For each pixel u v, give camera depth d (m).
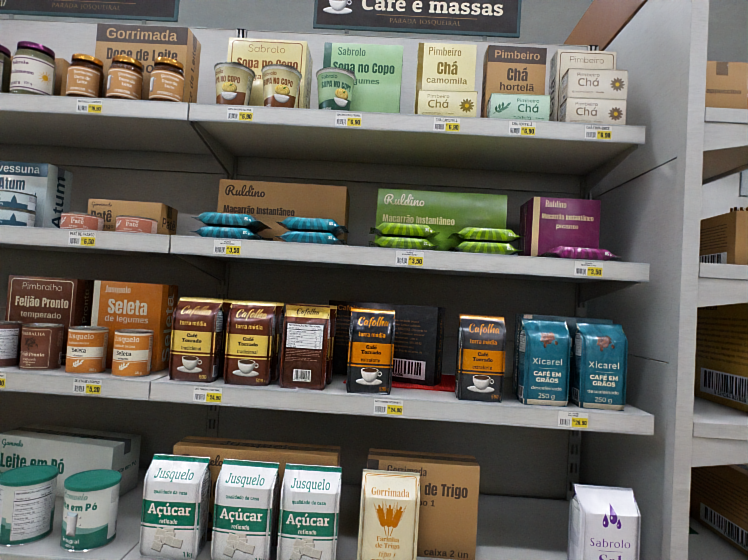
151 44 1.196
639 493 1.056
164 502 0.913
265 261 1.258
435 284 1.353
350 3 1.413
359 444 1.342
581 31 1.556
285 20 3.509
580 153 1.166
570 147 1.128
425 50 1.148
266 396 0.967
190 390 0.971
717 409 1.052
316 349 0.985
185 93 1.199
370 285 1.358
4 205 1.059
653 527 0.995
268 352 0.996
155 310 1.088
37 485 0.943
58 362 1.040
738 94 1.004
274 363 1.062
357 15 1.411
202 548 0.953
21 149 1.399
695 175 0.926
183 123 1.129
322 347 0.988
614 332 0.993
